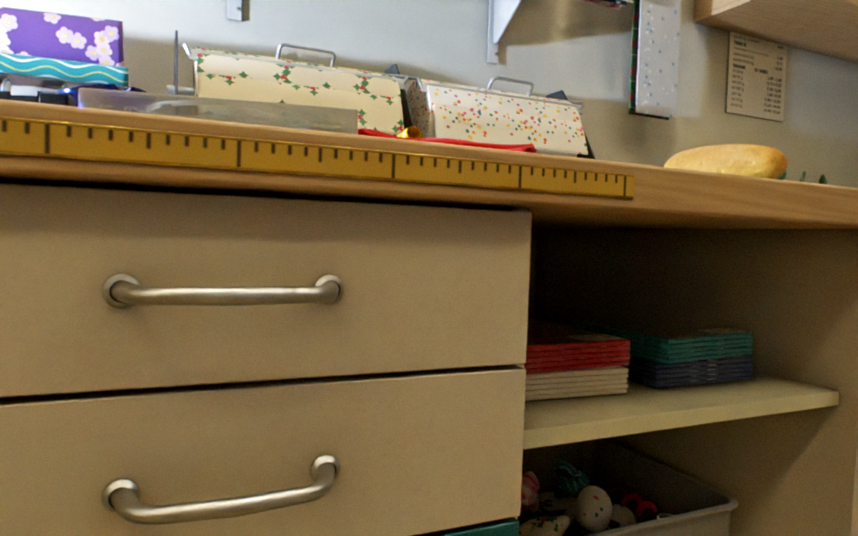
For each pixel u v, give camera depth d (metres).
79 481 0.359
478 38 1.252
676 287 0.966
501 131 1.004
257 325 0.398
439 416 0.457
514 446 0.487
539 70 1.318
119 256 0.362
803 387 0.744
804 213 0.587
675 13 1.371
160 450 0.377
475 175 0.432
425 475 0.455
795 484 0.781
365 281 0.427
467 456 0.469
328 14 1.121
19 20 0.791
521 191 0.451
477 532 0.477
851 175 1.791
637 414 0.603
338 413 0.424
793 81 1.662
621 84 1.414
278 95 0.856
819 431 0.753
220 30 1.044
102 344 0.360
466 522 0.472
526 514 0.859
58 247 0.348
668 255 0.982
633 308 1.054
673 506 0.875
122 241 0.362
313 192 0.398
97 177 0.337
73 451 0.357
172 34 1.013
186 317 0.379
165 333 0.375
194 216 0.378
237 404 0.395
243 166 0.366
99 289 0.358
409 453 0.449
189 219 0.377
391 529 0.446
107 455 0.365
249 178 0.370
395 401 0.442
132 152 0.340
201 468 0.388
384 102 0.927
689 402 0.656
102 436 0.363
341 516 0.429
